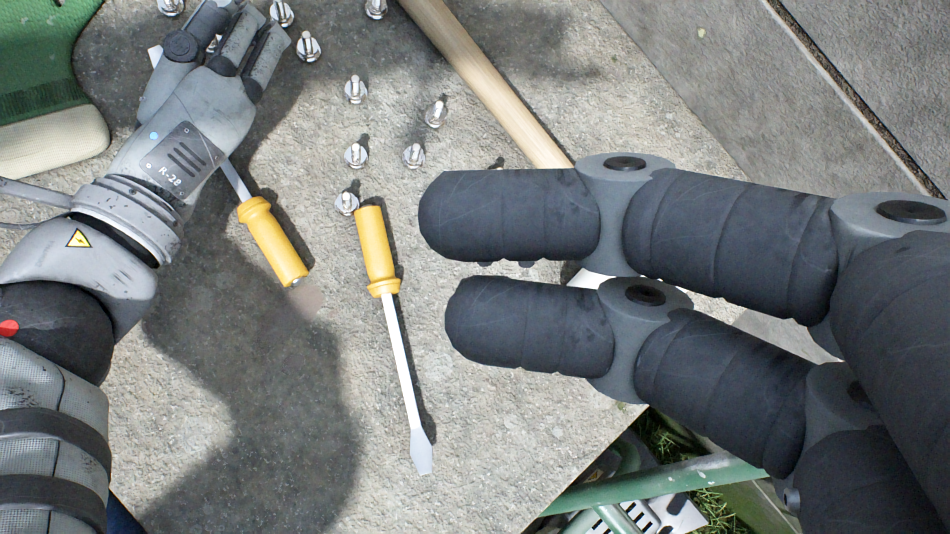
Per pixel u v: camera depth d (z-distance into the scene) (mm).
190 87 408
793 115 518
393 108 551
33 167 489
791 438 80
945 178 450
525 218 95
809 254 76
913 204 76
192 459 486
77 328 360
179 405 490
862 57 438
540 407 537
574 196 94
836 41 446
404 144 549
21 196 376
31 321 346
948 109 416
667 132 593
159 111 407
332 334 516
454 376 528
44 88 497
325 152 536
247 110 428
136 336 491
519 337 97
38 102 494
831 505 68
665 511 1291
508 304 97
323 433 505
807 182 555
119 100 513
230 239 513
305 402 506
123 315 401
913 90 426
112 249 380
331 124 540
